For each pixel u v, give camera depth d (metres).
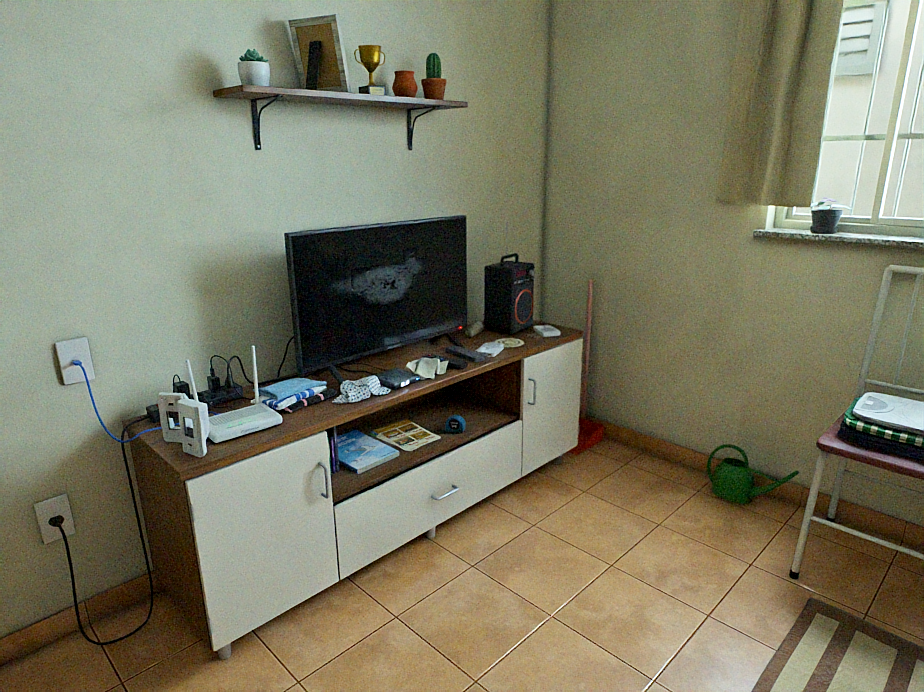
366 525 1.809
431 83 2.086
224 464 1.446
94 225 1.555
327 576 1.740
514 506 2.304
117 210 1.585
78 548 1.685
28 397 1.528
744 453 2.285
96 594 1.745
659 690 1.503
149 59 1.568
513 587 1.869
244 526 1.513
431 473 1.967
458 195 2.440
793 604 1.785
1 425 1.499
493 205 2.597
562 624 1.719
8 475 1.531
